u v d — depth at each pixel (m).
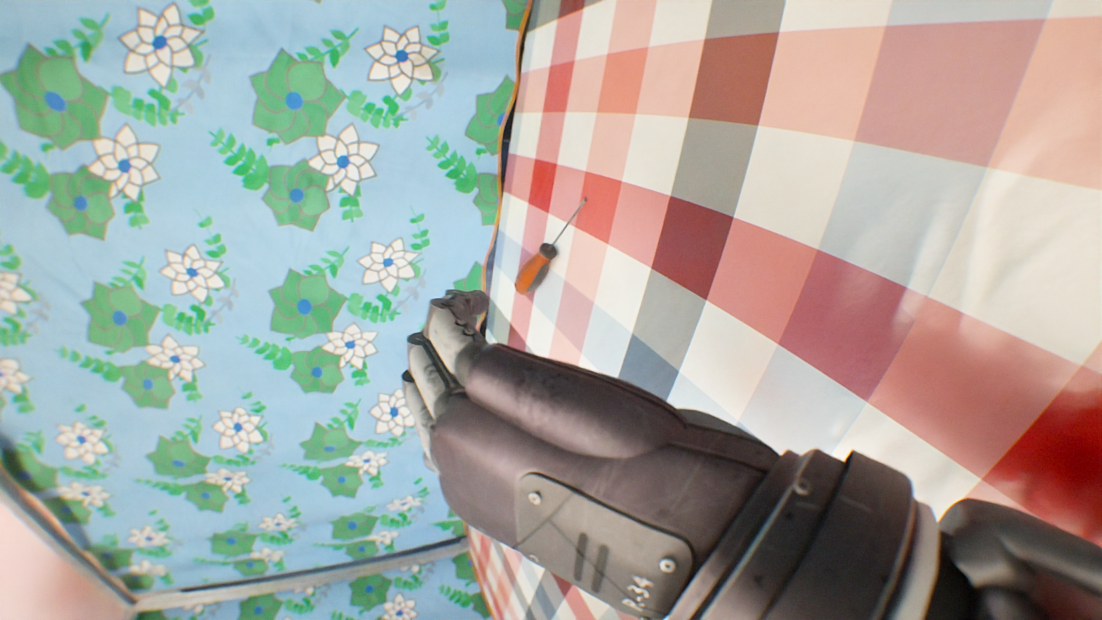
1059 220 0.062
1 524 0.668
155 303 0.339
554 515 0.072
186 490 0.455
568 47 0.301
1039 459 0.067
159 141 0.276
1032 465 0.068
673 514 0.060
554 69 0.327
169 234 0.308
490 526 0.091
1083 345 0.059
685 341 0.216
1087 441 0.057
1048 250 0.065
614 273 0.275
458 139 0.431
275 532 0.572
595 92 0.274
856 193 0.120
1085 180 0.056
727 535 0.051
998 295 0.078
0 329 0.250
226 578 0.557
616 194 0.265
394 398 0.564
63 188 0.239
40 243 0.241
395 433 0.565
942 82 0.084
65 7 0.181
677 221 0.215
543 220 0.369
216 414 0.433
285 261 0.394
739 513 0.056
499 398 0.082
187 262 0.333
